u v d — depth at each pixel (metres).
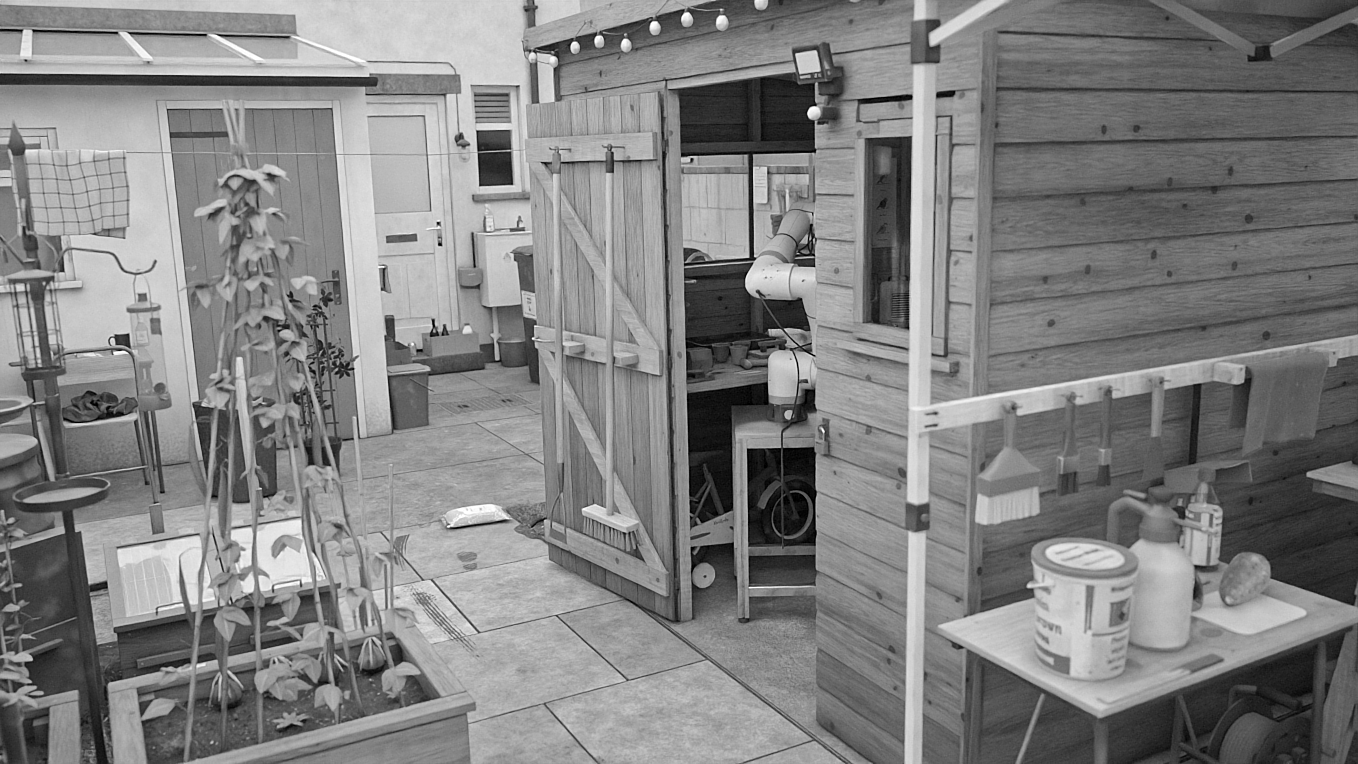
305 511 2.527
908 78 2.648
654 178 3.782
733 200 6.933
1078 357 2.710
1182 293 2.858
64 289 6.071
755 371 4.307
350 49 8.580
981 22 2.116
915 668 2.298
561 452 4.266
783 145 4.958
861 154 2.826
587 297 4.206
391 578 3.018
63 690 3.425
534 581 4.536
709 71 3.444
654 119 3.737
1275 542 3.229
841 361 3.014
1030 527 2.724
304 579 4.156
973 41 2.452
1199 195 2.832
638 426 4.063
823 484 3.157
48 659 3.377
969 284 2.547
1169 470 2.859
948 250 2.594
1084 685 2.025
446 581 4.560
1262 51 2.505
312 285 2.315
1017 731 2.822
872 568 2.998
